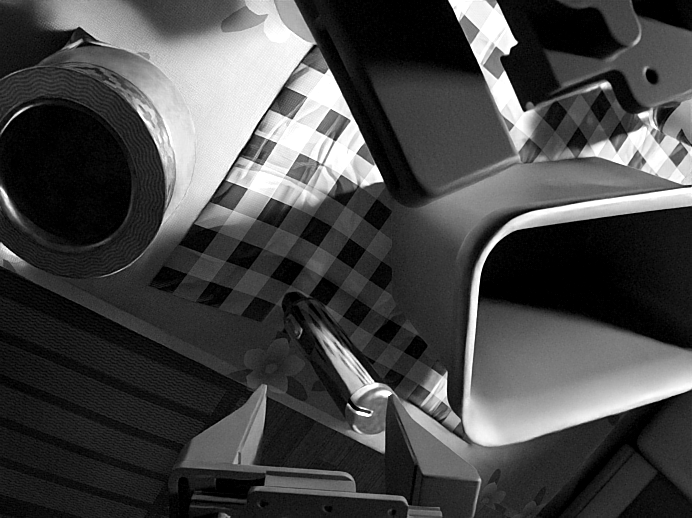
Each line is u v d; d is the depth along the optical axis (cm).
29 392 133.0
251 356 44.9
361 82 9.7
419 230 37.9
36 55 29.7
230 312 42.3
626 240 45.2
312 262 42.3
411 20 9.7
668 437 65.8
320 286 43.6
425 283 39.4
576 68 8.6
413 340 48.9
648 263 44.2
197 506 21.2
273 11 32.6
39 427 138.5
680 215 40.6
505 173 40.6
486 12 36.3
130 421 146.2
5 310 121.5
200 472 21.9
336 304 44.8
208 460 22.4
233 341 43.7
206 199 37.5
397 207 40.4
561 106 41.8
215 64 33.2
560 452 63.0
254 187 38.1
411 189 10.2
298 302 39.7
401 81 9.8
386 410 30.2
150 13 30.5
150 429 149.4
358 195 40.8
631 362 41.4
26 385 131.9
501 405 38.4
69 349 131.2
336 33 9.5
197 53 32.6
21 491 145.6
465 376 33.6
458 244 33.6
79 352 132.4
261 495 21.0
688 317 42.8
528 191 37.4
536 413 38.5
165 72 32.6
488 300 45.9
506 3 8.5
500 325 43.4
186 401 148.7
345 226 41.7
